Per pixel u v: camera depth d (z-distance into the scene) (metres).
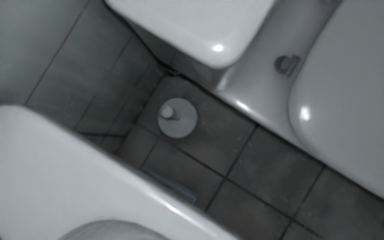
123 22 0.754
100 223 0.561
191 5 0.536
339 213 1.305
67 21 0.563
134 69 0.987
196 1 0.536
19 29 0.472
